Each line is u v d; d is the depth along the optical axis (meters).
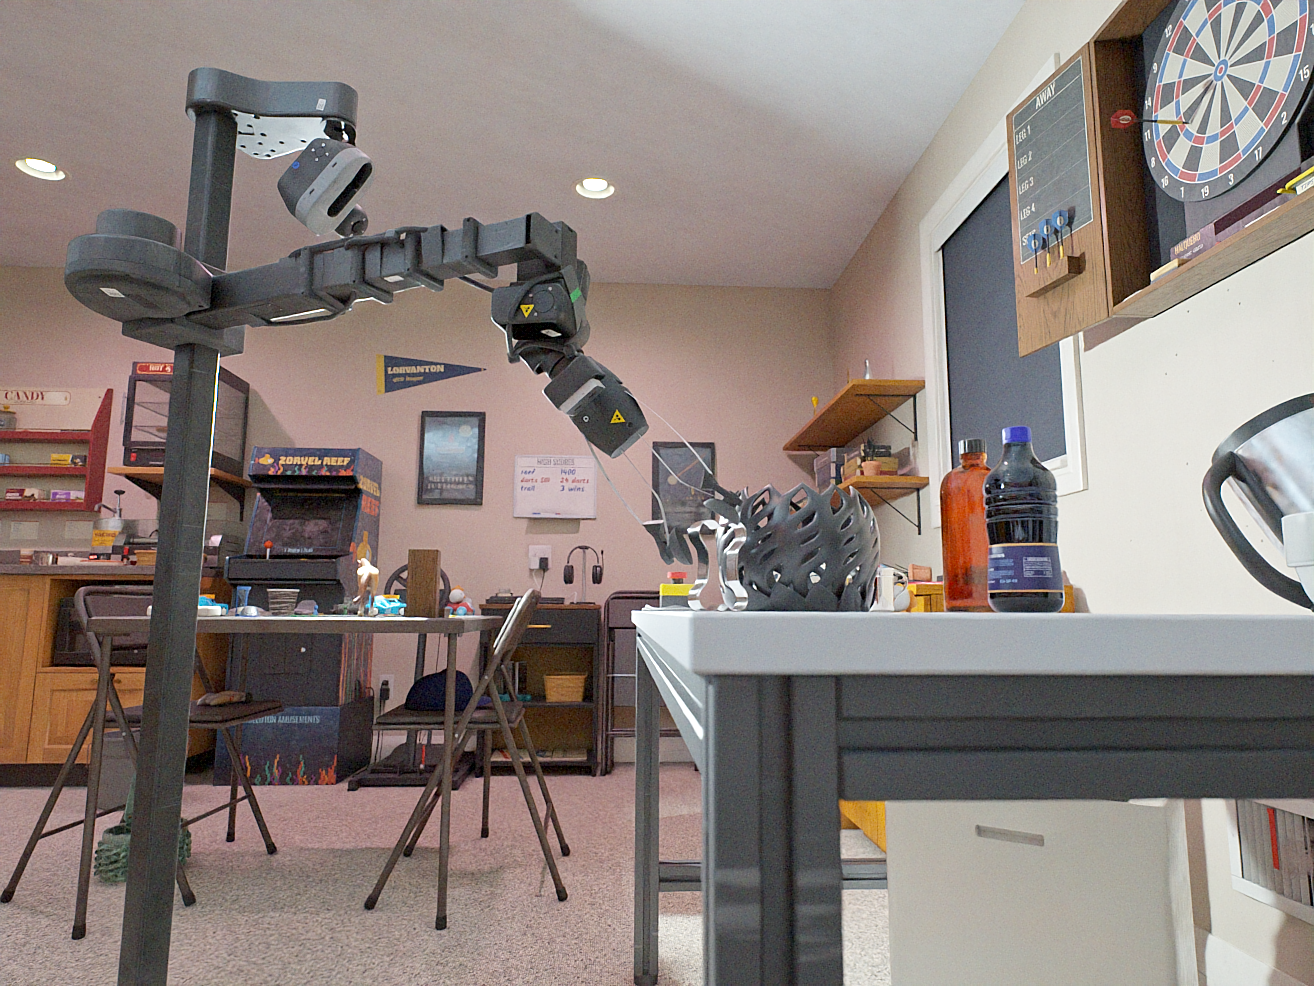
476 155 3.221
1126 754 0.324
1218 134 1.561
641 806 1.696
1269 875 1.458
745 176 3.366
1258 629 0.323
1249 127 1.485
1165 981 1.212
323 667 3.619
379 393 4.300
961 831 1.405
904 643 0.316
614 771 3.860
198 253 1.039
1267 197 1.441
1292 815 1.417
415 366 4.331
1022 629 0.319
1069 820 1.310
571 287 0.834
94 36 2.563
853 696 0.322
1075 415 2.075
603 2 2.408
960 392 2.882
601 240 3.954
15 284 4.271
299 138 1.129
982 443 1.031
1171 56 1.698
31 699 3.438
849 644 0.314
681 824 2.907
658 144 3.139
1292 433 0.828
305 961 1.761
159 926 0.943
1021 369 2.451
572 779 3.672
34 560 4.068
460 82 2.776
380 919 2.002
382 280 0.862
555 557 4.238
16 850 2.560
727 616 0.314
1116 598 1.925
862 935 1.917
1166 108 1.711
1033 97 2.071
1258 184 1.474
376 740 4.052
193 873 2.344
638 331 4.432
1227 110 1.539
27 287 4.273
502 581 4.206
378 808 3.120
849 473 3.319
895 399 3.290
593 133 3.068
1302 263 1.415
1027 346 2.057
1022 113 2.110
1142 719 0.327
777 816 0.324
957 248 2.924
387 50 2.619
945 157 2.967
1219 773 0.325
